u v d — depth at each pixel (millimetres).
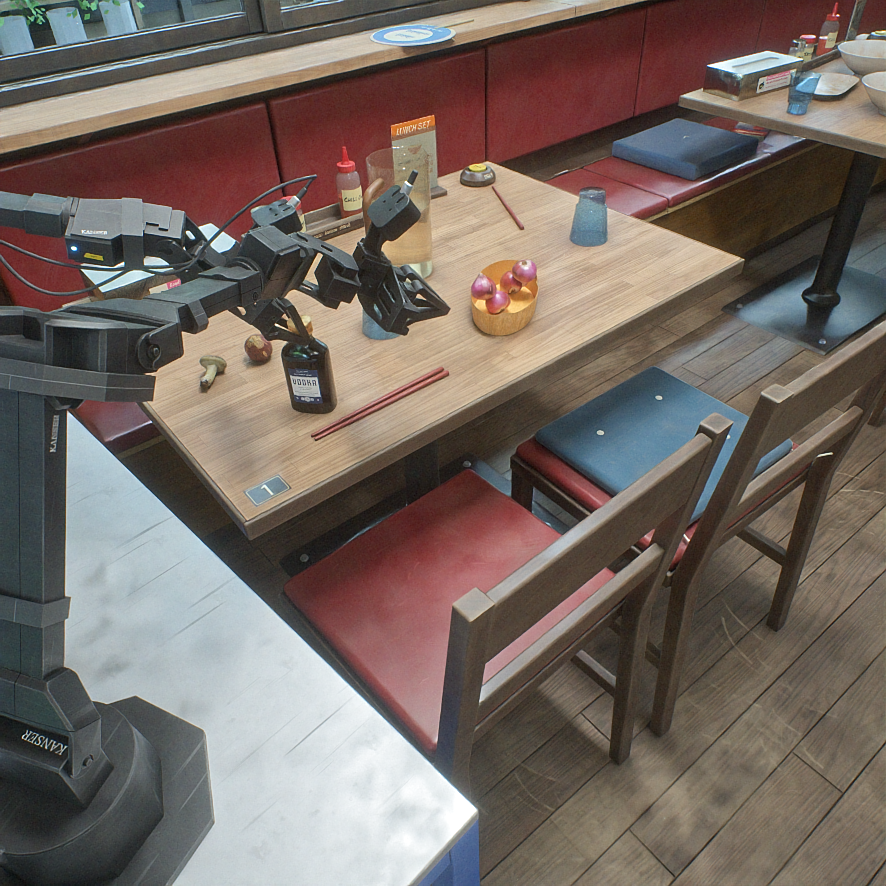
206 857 610
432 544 1178
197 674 741
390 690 984
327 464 950
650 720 1409
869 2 3142
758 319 2457
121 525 905
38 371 477
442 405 1035
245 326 1219
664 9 2391
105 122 1426
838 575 1653
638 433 1323
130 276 1224
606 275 1303
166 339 544
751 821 1263
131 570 849
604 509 745
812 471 1301
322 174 1905
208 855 611
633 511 775
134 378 520
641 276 1295
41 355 478
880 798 1283
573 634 903
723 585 1645
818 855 1218
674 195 2228
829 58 2273
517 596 685
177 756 667
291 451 972
